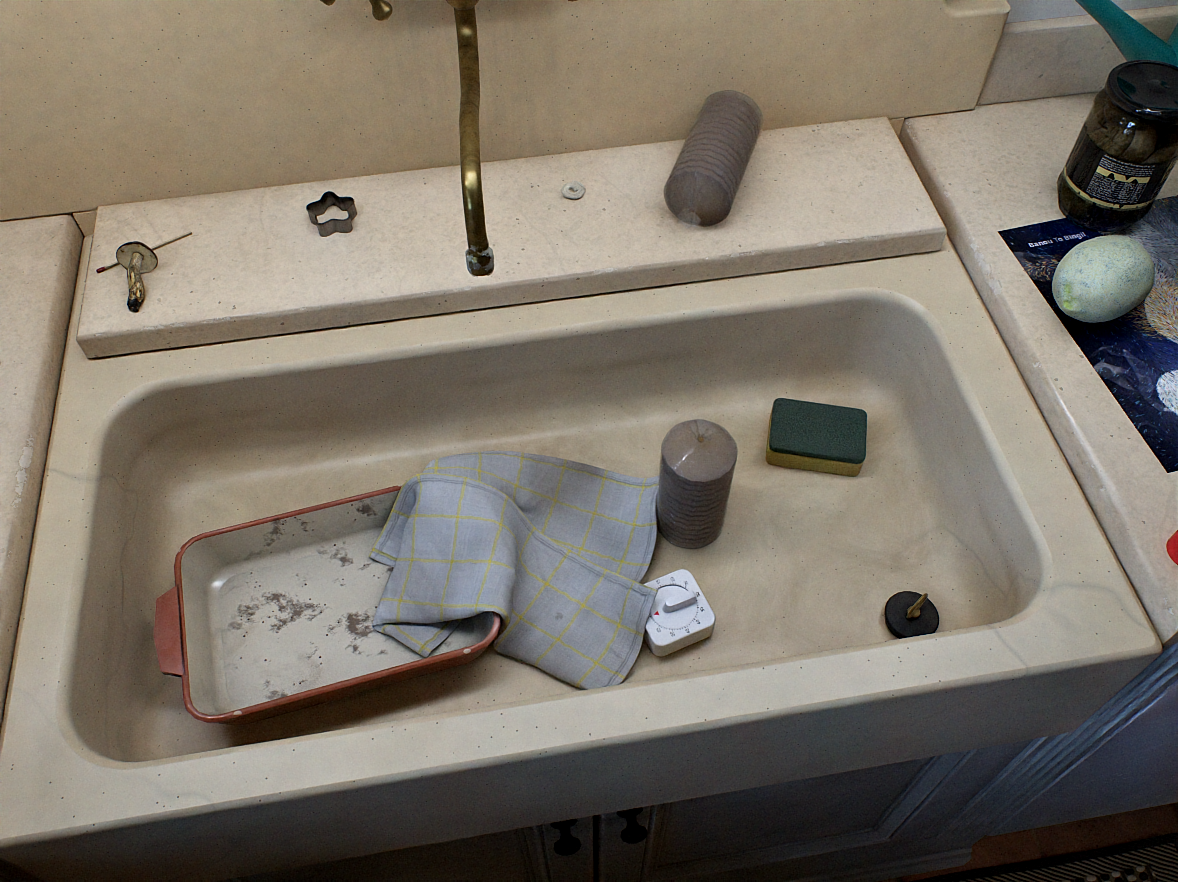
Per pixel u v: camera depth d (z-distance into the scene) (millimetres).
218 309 940
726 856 1291
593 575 958
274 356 951
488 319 976
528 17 936
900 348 1025
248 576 956
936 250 1026
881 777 1110
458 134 1028
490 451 1028
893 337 1024
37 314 953
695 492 894
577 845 965
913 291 994
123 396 925
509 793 794
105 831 711
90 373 941
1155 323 939
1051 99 1128
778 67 1026
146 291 953
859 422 1022
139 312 938
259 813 733
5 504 834
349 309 950
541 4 927
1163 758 1223
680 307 983
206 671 886
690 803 1066
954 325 968
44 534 843
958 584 948
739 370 1054
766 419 1063
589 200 1021
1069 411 883
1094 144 940
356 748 739
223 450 1017
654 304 985
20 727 749
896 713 792
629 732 744
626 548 976
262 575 957
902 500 1005
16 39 873
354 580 953
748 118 1005
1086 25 1057
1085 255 900
